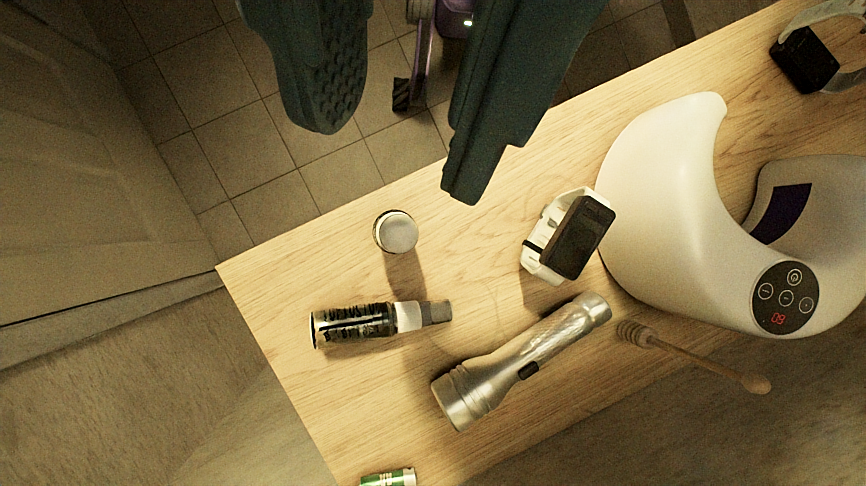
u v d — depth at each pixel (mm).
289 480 425
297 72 72
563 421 306
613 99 280
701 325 310
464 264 281
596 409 308
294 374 276
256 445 560
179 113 1044
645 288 261
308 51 67
